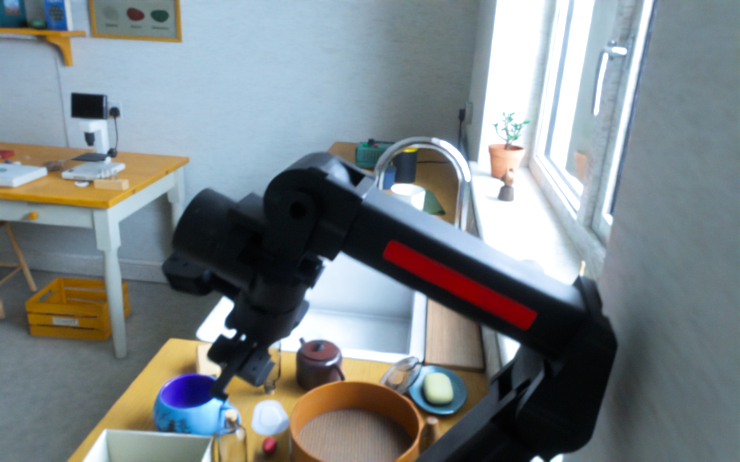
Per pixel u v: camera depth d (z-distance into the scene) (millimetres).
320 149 2911
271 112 2878
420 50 2689
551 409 429
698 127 370
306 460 768
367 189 438
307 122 2872
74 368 2480
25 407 2230
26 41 2912
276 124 2896
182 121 2952
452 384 996
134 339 2716
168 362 1032
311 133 2889
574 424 429
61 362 2516
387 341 1561
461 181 1232
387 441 868
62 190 2365
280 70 2802
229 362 515
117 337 2525
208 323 1165
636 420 427
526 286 421
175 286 536
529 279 430
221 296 3159
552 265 1153
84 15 2830
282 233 434
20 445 2040
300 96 2833
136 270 3272
